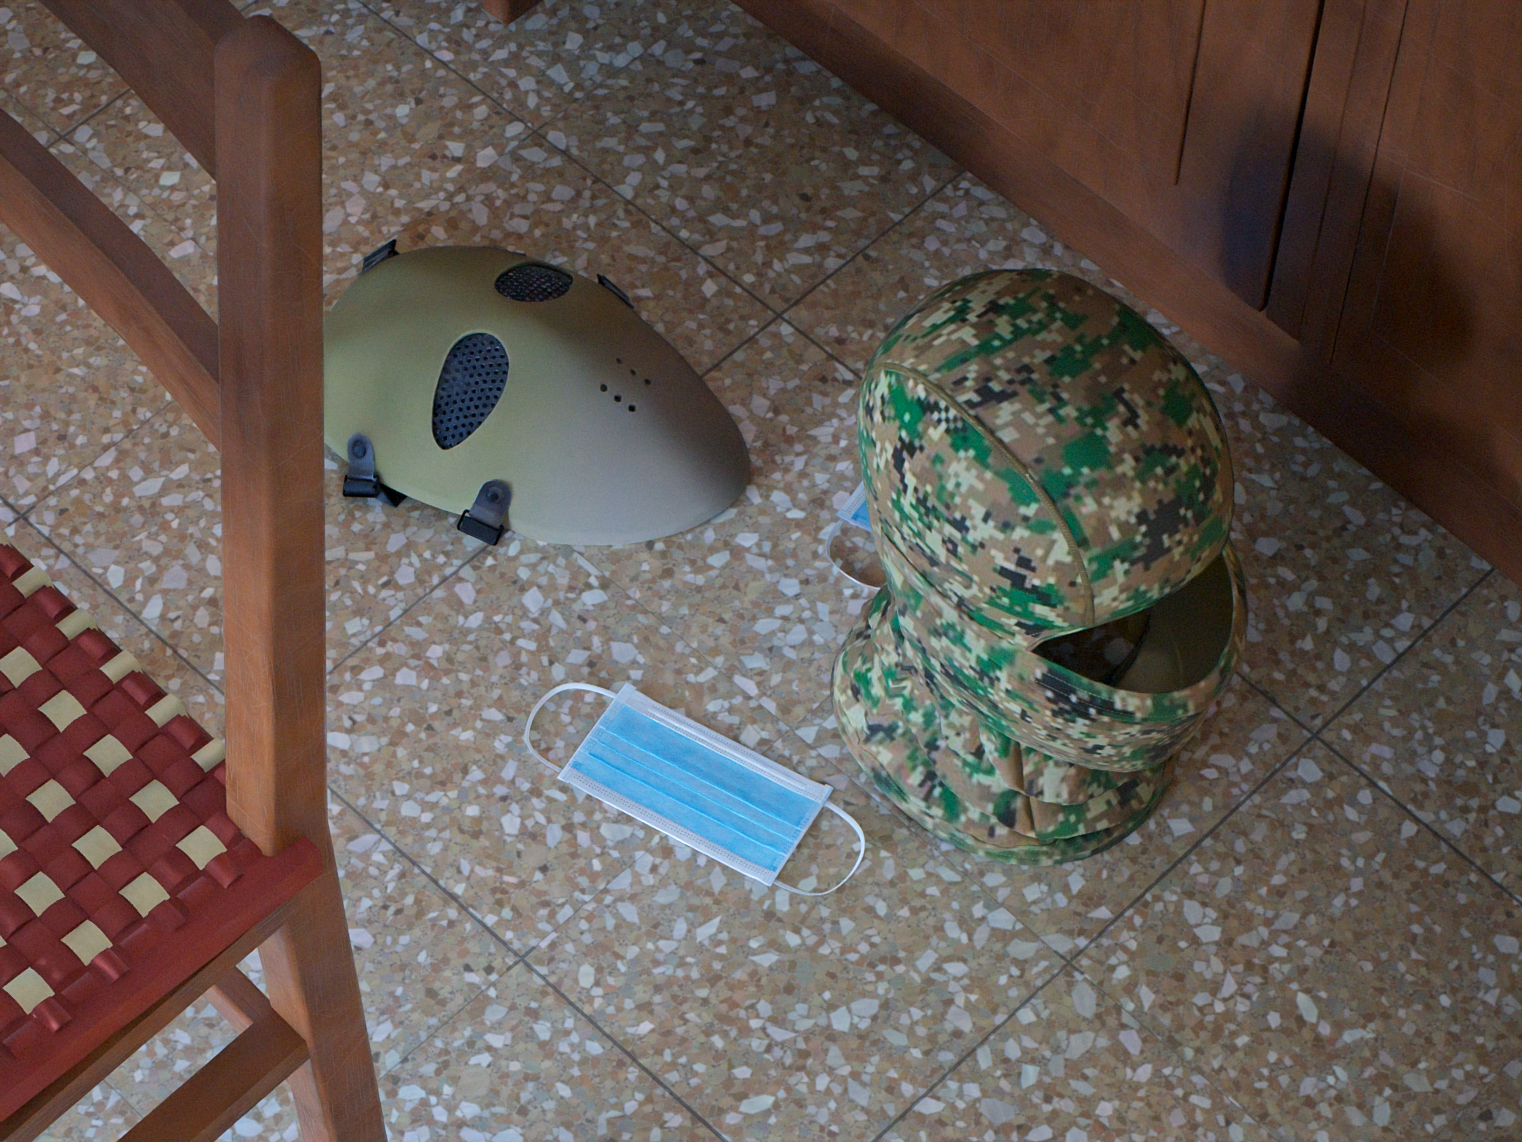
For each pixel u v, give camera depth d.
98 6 1.312
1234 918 2.048
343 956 1.651
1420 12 1.818
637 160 2.314
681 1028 2.035
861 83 2.321
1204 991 2.029
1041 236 2.271
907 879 2.069
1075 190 2.224
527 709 2.132
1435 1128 1.984
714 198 2.296
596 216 2.294
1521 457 1.980
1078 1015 2.026
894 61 2.279
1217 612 1.991
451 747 2.123
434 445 2.167
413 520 2.196
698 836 2.087
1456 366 1.970
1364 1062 2.004
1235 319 2.185
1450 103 1.840
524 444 2.155
